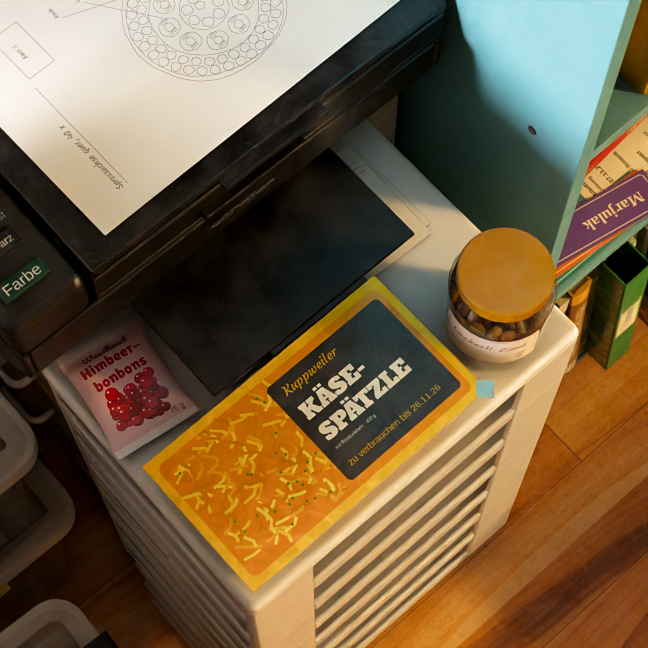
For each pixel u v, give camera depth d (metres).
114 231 1.160
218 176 1.178
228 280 1.290
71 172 1.177
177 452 1.234
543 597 1.861
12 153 1.184
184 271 1.293
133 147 1.185
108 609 1.855
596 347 1.849
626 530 1.891
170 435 1.289
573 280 1.564
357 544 1.344
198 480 1.225
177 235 1.205
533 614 1.853
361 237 1.304
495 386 1.305
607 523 1.894
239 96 1.201
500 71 1.258
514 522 1.894
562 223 1.355
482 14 1.220
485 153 1.381
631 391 1.956
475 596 1.861
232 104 1.199
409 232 1.306
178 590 1.678
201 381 1.257
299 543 1.207
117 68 1.211
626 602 1.858
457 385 1.254
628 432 1.936
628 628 1.847
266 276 1.291
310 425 1.242
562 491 1.909
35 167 1.180
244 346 1.268
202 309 1.280
